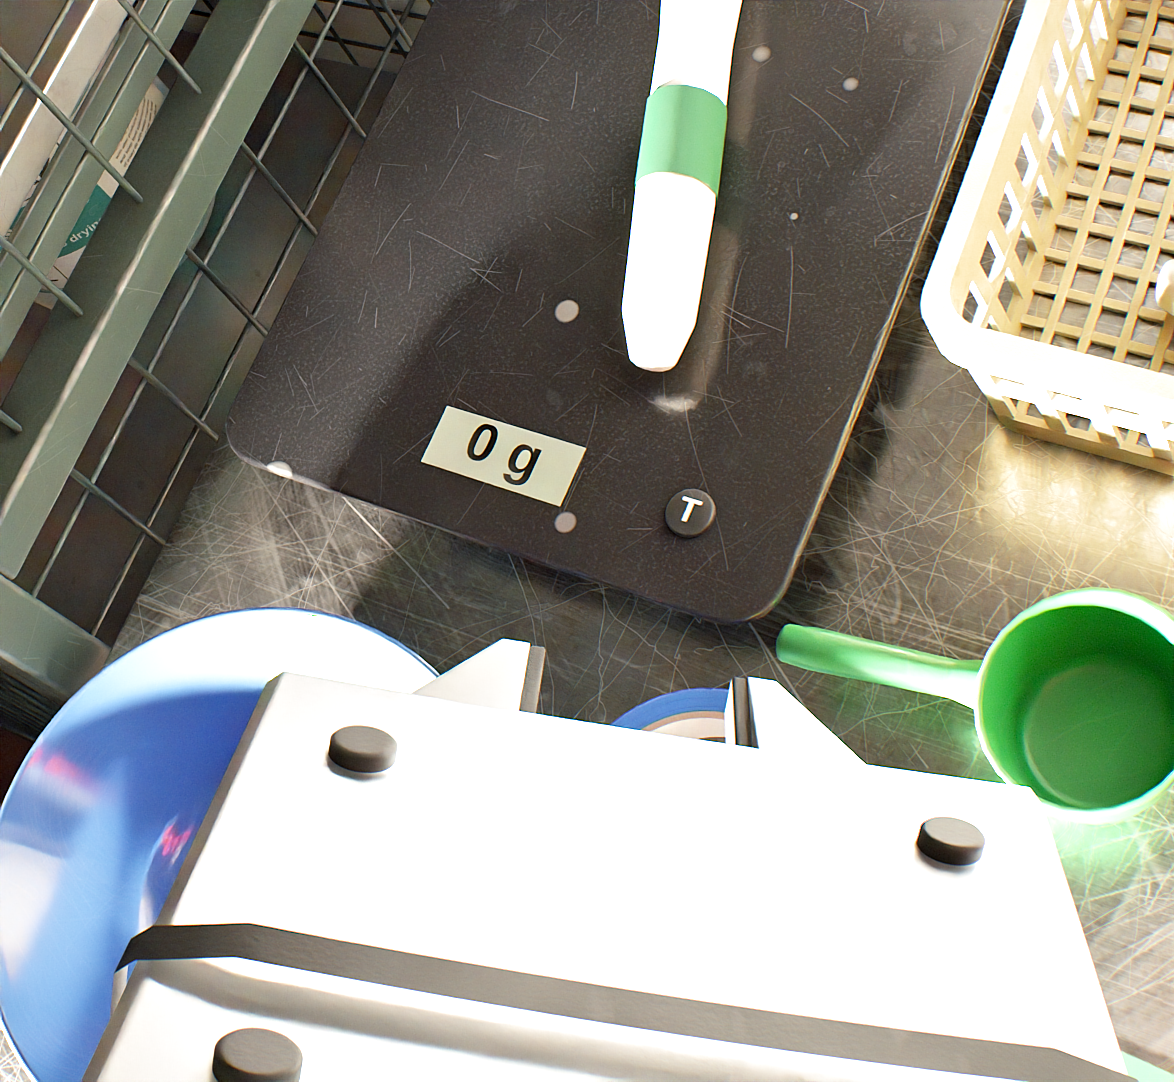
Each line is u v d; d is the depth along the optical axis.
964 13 0.746
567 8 0.830
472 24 0.848
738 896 0.157
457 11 0.855
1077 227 0.716
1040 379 0.621
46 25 0.802
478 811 0.168
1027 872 0.163
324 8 1.348
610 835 0.166
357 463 0.773
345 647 0.707
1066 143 0.713
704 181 0.734
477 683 0.227
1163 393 0.587
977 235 0.650
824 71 0.762
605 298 0.759
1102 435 0.658
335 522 0.803
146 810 0.749
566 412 0.744
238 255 1.248
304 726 0.181
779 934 0.152
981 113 0.759
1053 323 0.703
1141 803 0.573
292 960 0.140
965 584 0.678
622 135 0.790
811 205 0.738
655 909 0.155
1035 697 0.645
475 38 0.844
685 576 0.693
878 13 0.763
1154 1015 0.582
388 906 0.152
